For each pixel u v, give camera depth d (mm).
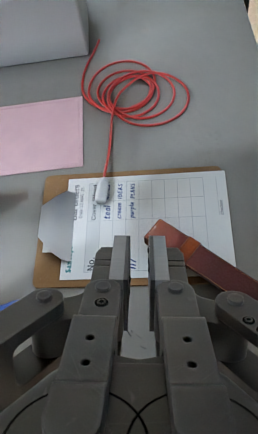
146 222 545
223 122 613
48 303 134
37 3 633
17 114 669
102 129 635
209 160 584
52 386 93
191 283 499
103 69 697
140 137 619
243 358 137
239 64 664
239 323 125
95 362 103
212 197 551
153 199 560
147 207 555
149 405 99
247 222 532
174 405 88
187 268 506
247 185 557
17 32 672
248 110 618
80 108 659
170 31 721
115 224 549
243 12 721
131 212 555
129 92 664
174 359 104
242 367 135
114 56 708
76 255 535
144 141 614
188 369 101
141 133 622
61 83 693
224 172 567
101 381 98
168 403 98
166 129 620
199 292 496
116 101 643
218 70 663
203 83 654
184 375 99
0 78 717
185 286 141
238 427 93
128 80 677
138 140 616
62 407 88
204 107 631
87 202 571
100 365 102
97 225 552
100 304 132
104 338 111
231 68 662
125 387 104
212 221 534
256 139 591
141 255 524
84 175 594
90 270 523
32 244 555
